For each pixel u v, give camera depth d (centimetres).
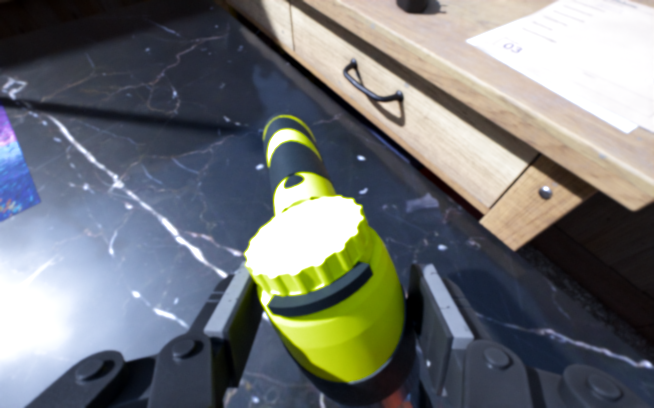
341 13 45.7
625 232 86.8
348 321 8.0
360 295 8.0
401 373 9.8
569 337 28.4
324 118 46.7
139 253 33.7
